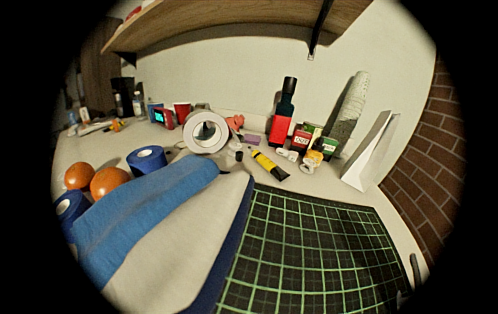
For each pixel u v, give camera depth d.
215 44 0.355
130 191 0.096
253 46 0.339
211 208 0.099
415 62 0.157
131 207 0.080
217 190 0.120
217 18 0.258
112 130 0.290
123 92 0.386
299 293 0.063
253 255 0.095
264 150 0.330
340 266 0.083
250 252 0.098
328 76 0.331
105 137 0.234
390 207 0.168
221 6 0.195
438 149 0.158
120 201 0.081
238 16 0.251
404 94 0.247
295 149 0.337
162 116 0.345
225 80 0.430
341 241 0.112
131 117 0.475
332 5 0.129
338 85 0.336
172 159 0.217
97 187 0.068
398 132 0.325
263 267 0.086
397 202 0.320
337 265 0.085
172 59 0.415
